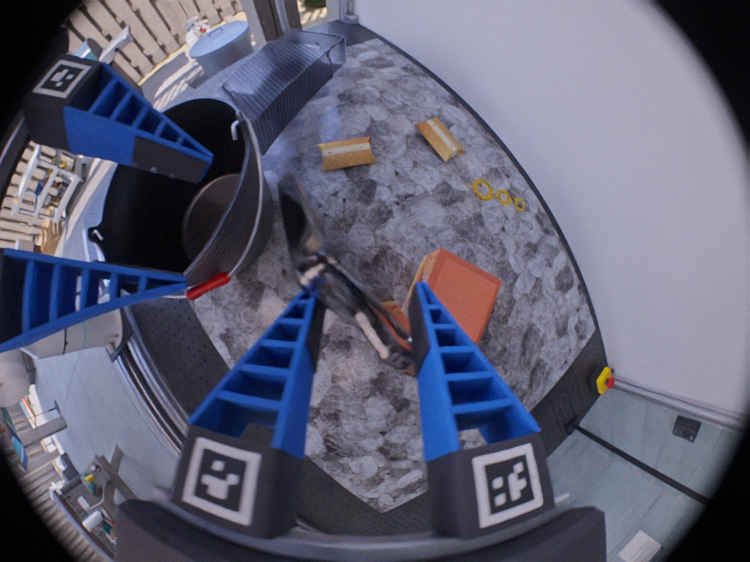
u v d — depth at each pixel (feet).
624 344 1.347
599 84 0.533
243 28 2.218
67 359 3.493
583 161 1.028
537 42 0.644
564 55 0.577
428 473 0.169
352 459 1.468
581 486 2.279
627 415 1.707
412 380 1.507
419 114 1.551
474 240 1.554
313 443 1.452
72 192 3.280
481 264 1.554
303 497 1.432
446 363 0.222
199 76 4.067
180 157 0.183
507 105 1.274
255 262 1.453
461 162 1.563
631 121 0.504
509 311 1.565
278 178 1.471
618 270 1.186
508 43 0.809
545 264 1.599
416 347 0.264
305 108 1.491
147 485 3.679
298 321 0.232
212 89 1.434
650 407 1.235
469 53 1.122
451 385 0.190
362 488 1.466
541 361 1.584
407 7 1.037
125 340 1.207
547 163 1.345
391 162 1.525
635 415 1.504
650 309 0.946
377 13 1.279
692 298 0.503
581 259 1.561
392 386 1.498
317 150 1.493
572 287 1.621
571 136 0.988
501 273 1.565
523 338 1.572
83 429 3.390
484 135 1.587
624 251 1.057
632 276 1.058
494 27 0.766
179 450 1.238
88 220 1.297
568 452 3.349
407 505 1.490
